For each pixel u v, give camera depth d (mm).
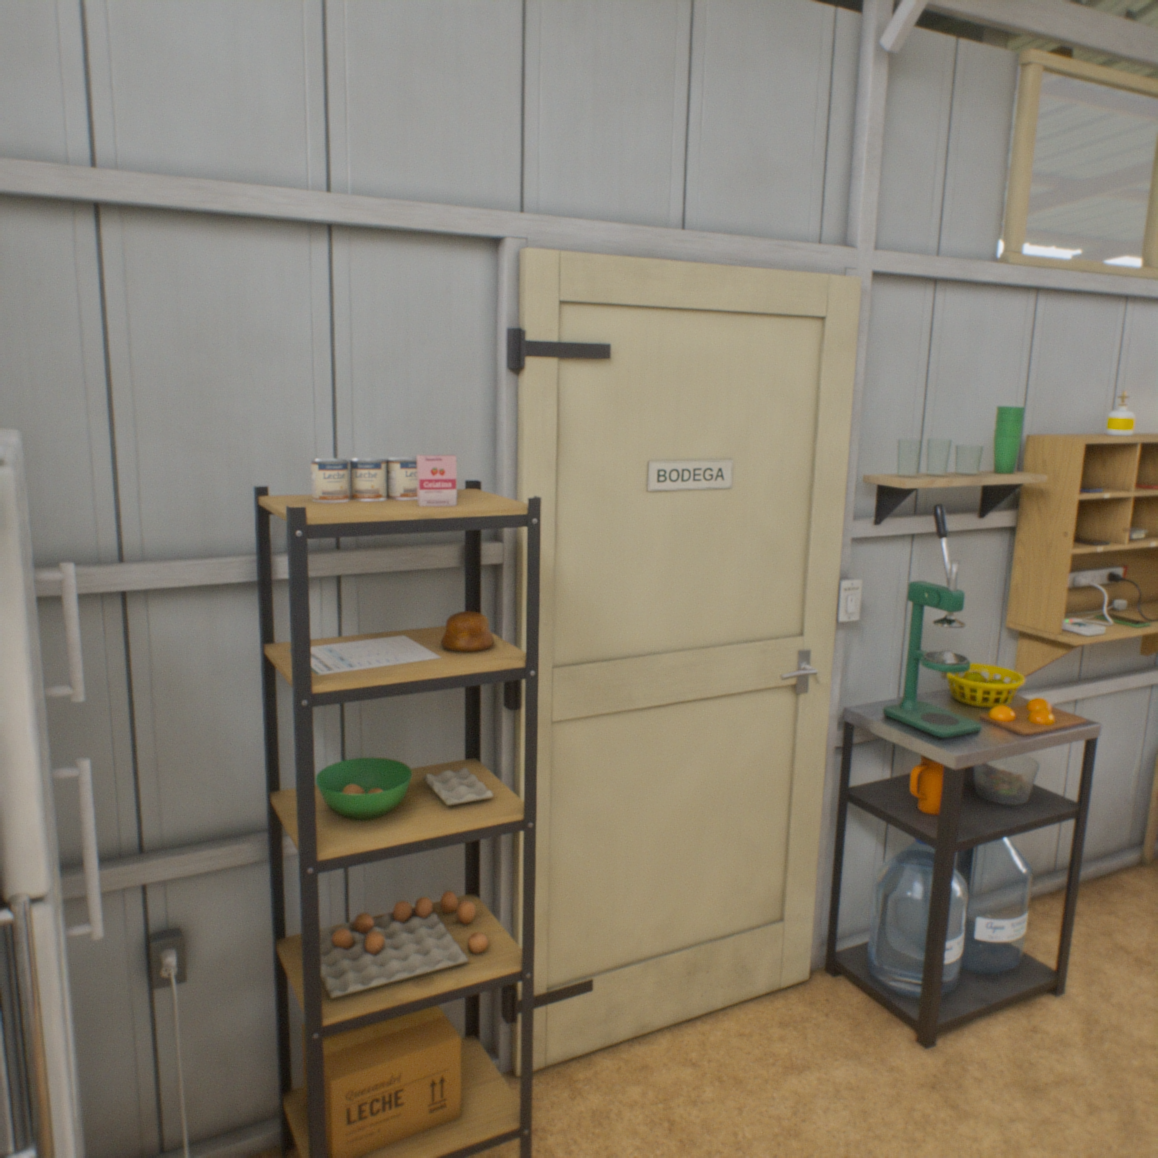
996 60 2912
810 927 3088
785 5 2549
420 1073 2233
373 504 2010
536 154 2314
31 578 1476
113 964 2205
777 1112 2576
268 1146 2409
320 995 2002
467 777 2284
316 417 2191
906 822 2848
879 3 2621
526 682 2091
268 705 2191
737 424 2625
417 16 2134
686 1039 2851
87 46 1872
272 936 2298
